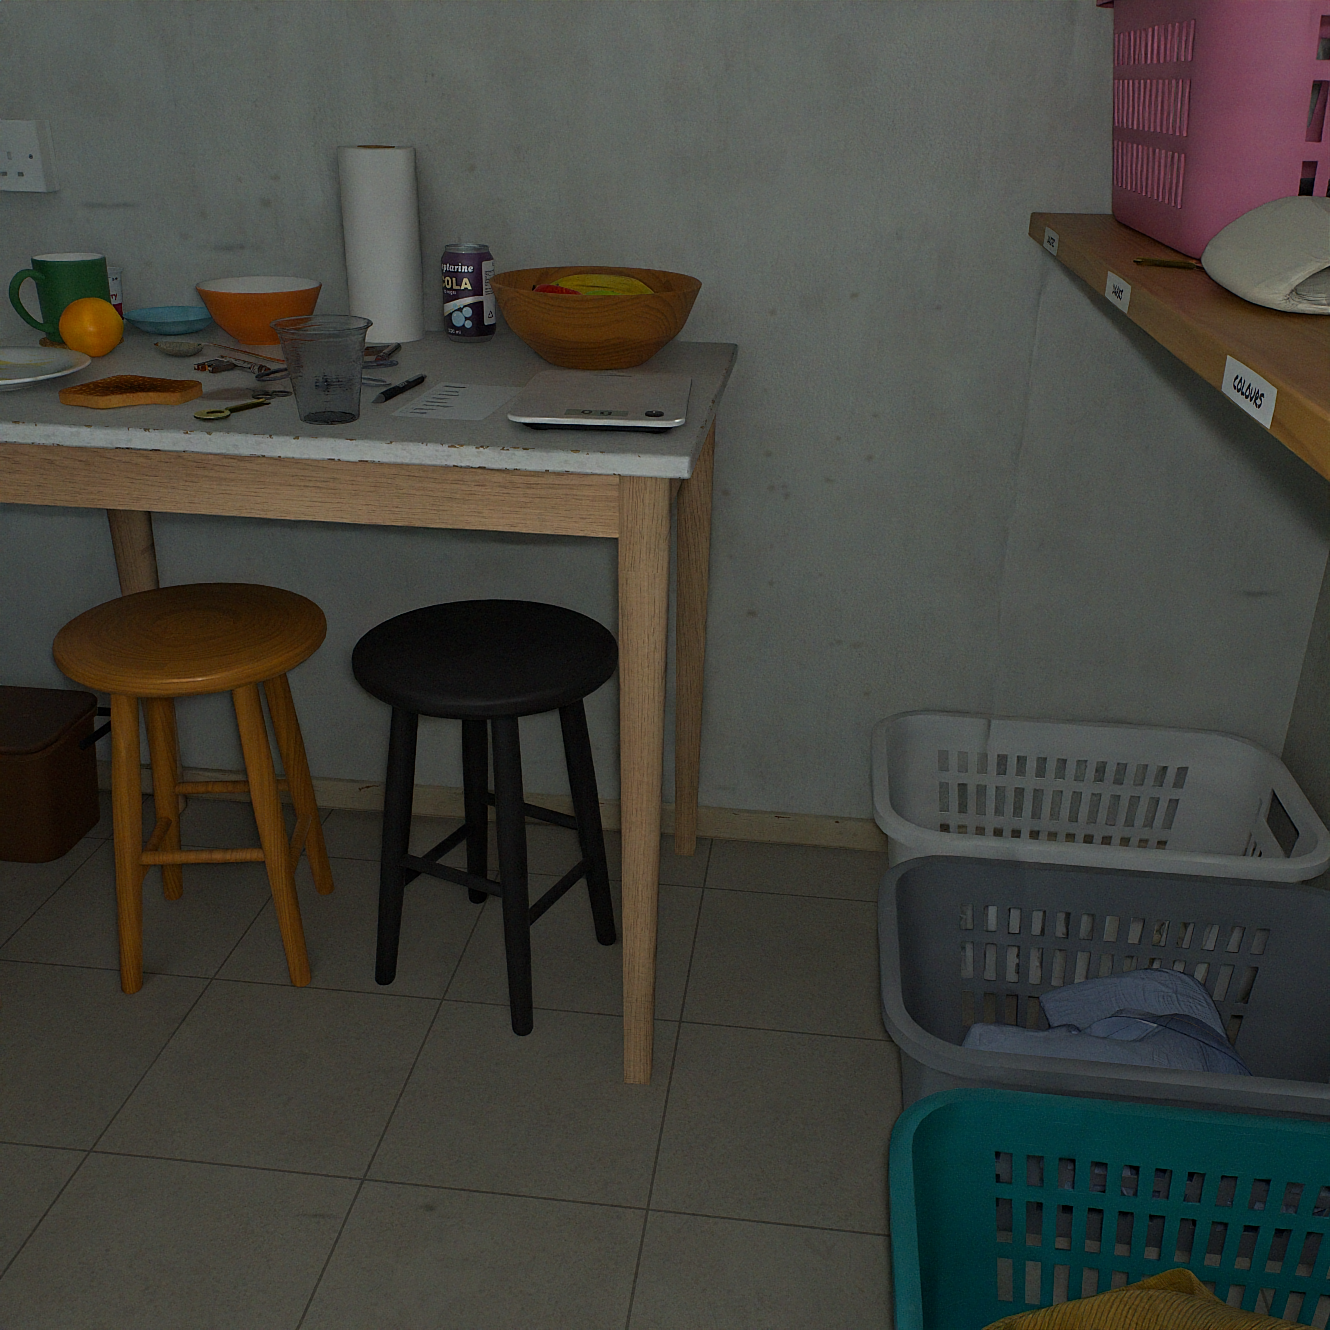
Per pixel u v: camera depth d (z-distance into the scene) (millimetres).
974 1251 1206
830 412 1767
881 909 1428
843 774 1980
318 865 1847
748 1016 1650
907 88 1601
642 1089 1527
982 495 1787
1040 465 1762
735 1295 1272
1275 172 1103
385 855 1621
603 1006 1662
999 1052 1221
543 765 2034
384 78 1667
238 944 1766
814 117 1626
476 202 1713
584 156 1675
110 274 1718
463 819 2074
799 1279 1290
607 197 1691
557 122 1663
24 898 1855
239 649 1533
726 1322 1244
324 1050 1578
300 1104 1495
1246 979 1648
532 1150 1437
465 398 1394
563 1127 1470
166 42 1681
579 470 1215
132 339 1659
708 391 1451
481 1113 1487
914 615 1866
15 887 1880
